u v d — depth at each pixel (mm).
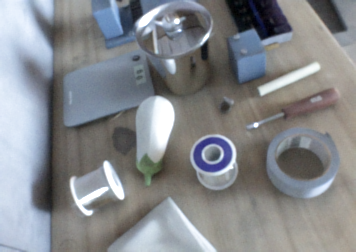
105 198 535
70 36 872
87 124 692
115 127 669
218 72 682
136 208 563
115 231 550
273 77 641
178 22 552
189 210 539
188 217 533
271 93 622
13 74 621
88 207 536
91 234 557
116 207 573
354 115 558
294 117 584
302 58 649
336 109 572
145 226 532
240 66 604
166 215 535
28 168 574
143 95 674
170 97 677
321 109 579
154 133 564
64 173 638
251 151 568
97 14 736
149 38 579
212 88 663
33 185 573
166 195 562
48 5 933
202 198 544
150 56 570
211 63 700
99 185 527
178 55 533
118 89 700
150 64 743
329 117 567
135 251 510
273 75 644
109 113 670
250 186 535
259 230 496
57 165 653
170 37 564
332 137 547
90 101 701
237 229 504
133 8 804
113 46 799
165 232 522
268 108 606
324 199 497
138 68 719
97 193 527
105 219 566
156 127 568
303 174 525
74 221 578
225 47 715
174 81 618
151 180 585
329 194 499
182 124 633
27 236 512
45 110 709
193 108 648
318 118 571
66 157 658
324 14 1879
